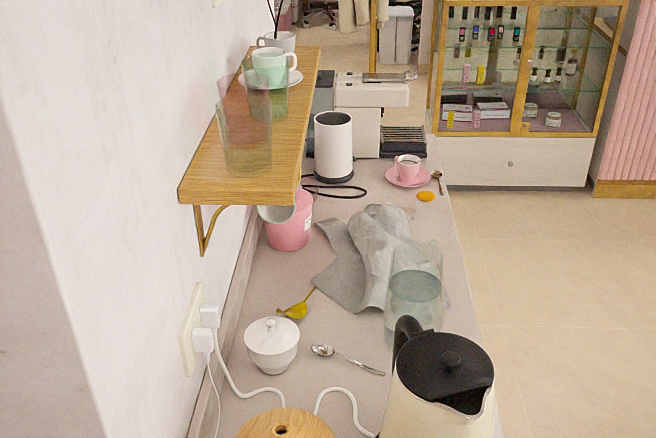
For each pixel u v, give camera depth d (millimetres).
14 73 423
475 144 3109
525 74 2900
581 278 2666
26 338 528
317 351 1081
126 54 626
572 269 2720
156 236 727
